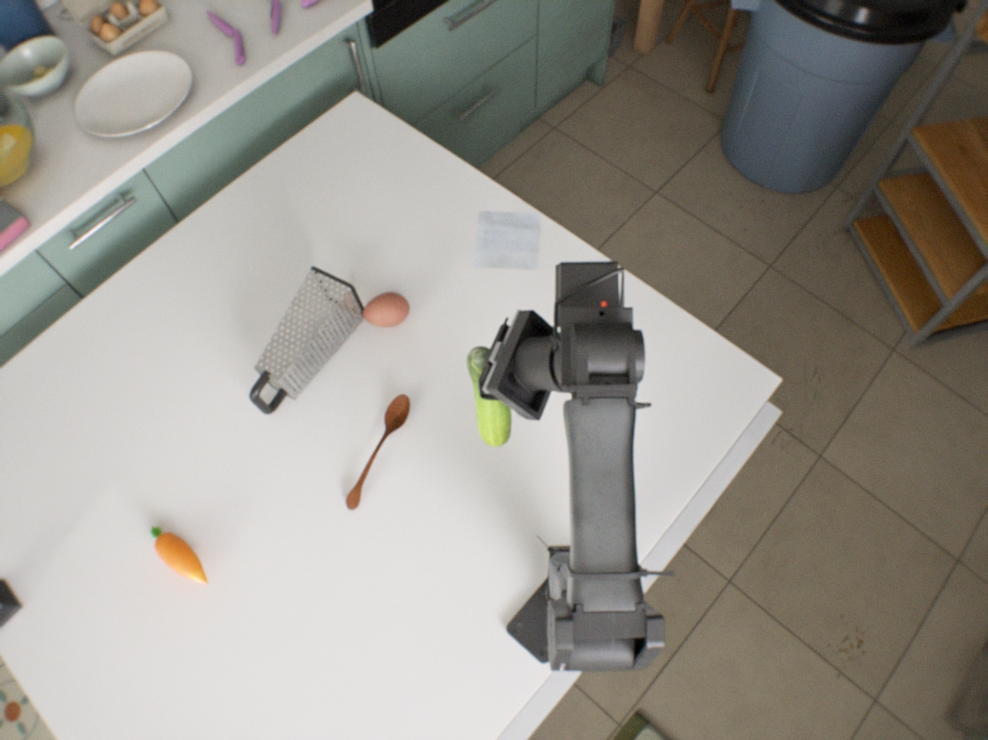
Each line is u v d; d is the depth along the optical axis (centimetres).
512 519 101.6
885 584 168.3
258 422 109.5
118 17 132.7
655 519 101.0
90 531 101.8
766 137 209.7
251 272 122.8
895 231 210.3
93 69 131.1
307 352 106.6
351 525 101.7
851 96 184.2
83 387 113.1
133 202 124.2
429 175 132.0
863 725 153.6
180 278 122.7
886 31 161.3
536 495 103.2
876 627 163.7
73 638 94.5
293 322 106.6
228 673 92.4
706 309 206.2
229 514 102.7
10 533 101.7
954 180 167.1
